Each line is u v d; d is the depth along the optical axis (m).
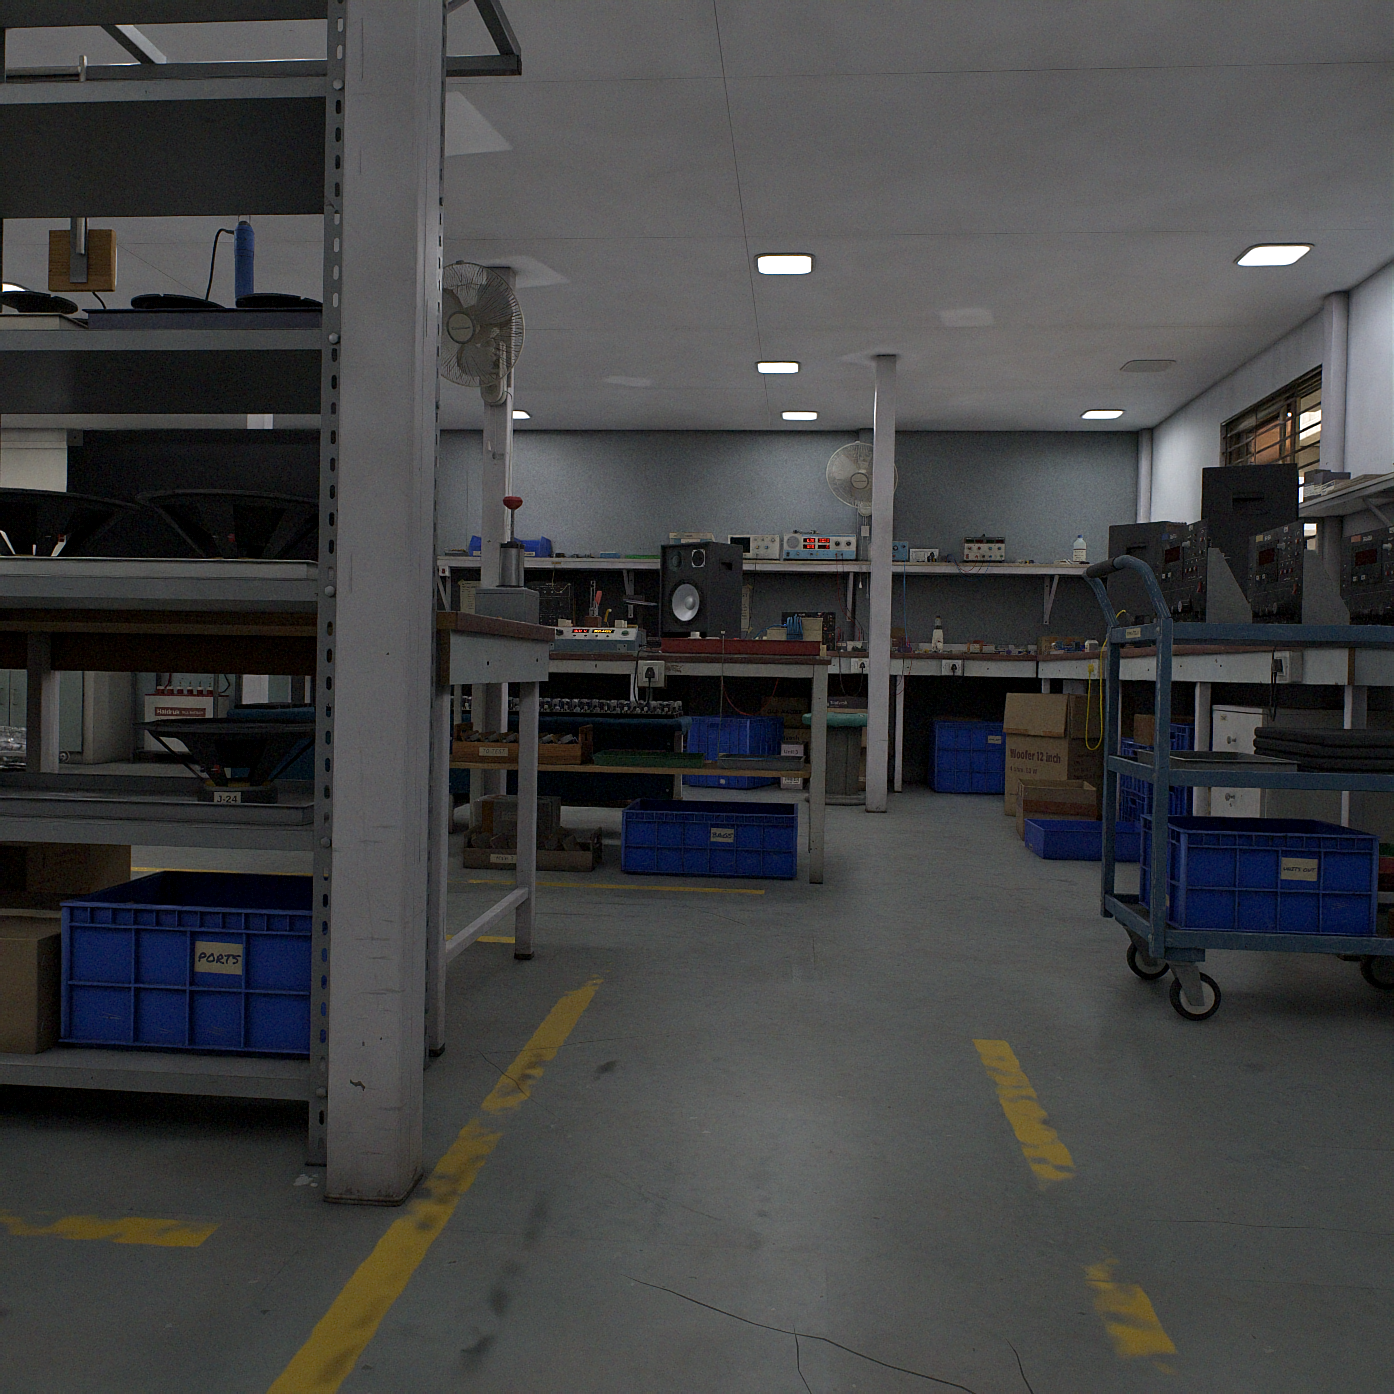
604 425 8.136
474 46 3.187
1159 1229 1.574
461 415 7.905
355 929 1.598
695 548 7.437
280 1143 1.796
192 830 1.734
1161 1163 1.789
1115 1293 1.408
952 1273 1.448
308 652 3.036
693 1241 1.515
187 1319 1.312
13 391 2.026
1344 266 4.734
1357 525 4.909
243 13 2.138
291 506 1.868
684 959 2.987
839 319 5.583
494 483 4.952
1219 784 2.496
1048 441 8.022
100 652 3.085
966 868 4.483
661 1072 2.147
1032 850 4.940
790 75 3.307
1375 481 4.197
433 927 2.204
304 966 1.802
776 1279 1.425
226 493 1.798
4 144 1.889
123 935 1.827
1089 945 3.236
